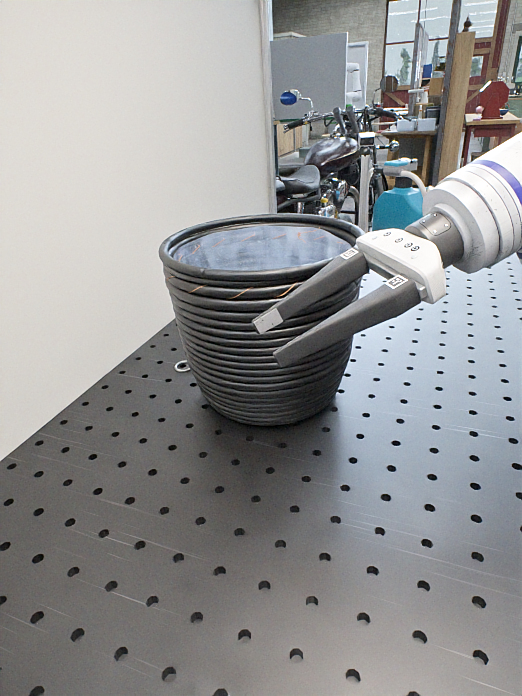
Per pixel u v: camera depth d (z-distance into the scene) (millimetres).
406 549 484
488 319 939
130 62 791
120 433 685
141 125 840
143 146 854
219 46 1068
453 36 4318
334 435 652
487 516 515
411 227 441
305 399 640
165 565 485
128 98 798
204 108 1040
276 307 475
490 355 816
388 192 2575
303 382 613
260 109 1334
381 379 770
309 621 424
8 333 631
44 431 700
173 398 757
